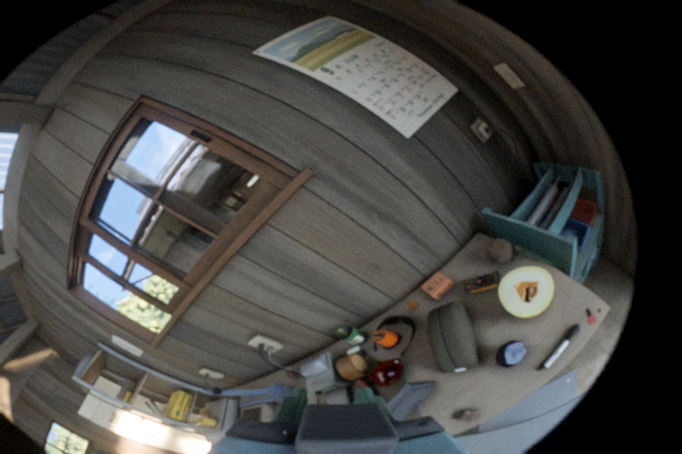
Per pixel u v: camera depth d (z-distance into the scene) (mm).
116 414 923
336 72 357
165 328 745
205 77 364
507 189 485
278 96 405
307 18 230
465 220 549
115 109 379
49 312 844
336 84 378
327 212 549
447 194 513
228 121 436
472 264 510
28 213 515
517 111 283
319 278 641
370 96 390
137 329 863
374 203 535
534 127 271
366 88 378
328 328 749
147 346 862
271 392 640
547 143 269
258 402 684
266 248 596
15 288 805
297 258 610
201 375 977
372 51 301
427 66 302
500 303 346
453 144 438
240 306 695
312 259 612
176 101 396
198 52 308
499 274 392
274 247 595
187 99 396
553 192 282
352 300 684
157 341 798
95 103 349
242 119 435
